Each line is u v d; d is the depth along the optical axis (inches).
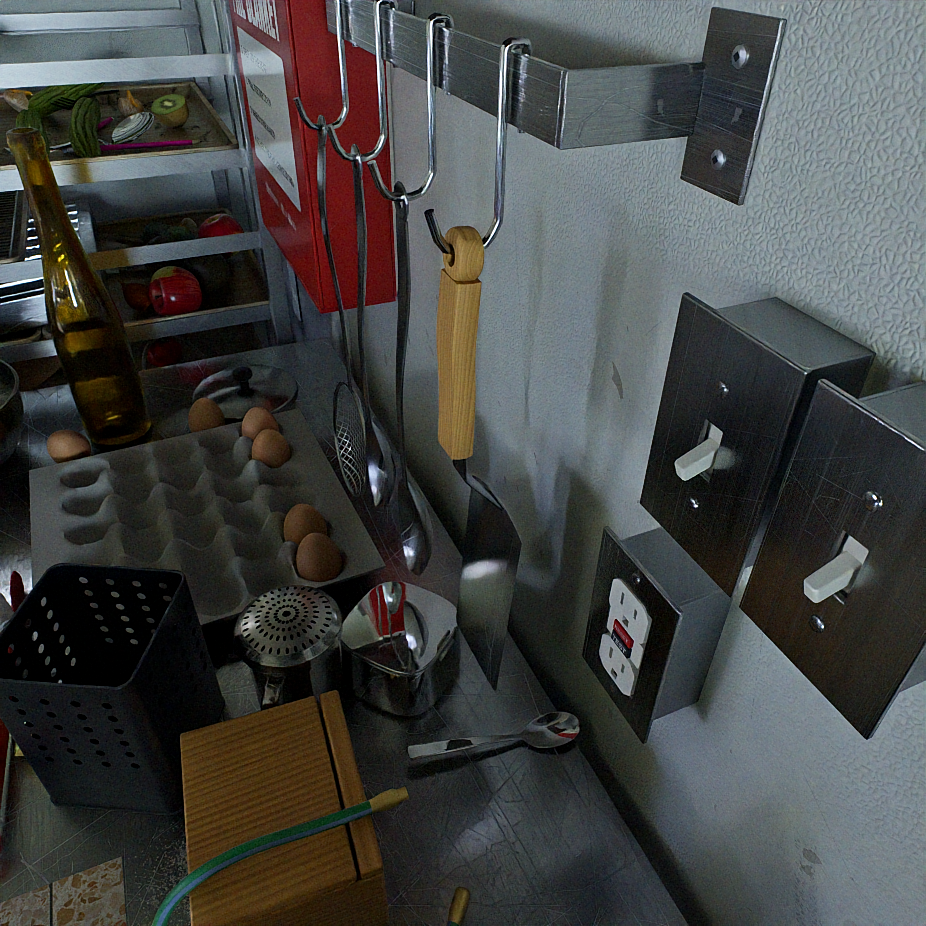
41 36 49.55
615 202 16.01
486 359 24.70
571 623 23.42
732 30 11.85
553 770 22.54
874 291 10.75
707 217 13.54
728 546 12.42
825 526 10.34
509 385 23.48
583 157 16.72
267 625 23.57
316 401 38.77
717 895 19.04
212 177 56.87
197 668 21.76
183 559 27.68
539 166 18.59
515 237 20.70
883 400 9.90
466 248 14.31
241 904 16.31
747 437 11.37
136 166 37.51
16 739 19.41
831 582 10.07
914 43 9.39
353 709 24.11
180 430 36.47
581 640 23.03
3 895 19.48
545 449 22.16
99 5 49.87
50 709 18.37
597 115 12.24
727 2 11.96
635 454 17.66
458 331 15.29
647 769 20.98
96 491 31.17
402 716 23.94
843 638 10.52
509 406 23.87
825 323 11.68
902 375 10.65
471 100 14.89
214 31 53.34
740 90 11.99
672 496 13.58
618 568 16.10
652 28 13.69
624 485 18.46
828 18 10.40
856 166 10.54
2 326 40.59
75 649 22.43
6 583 28.24
